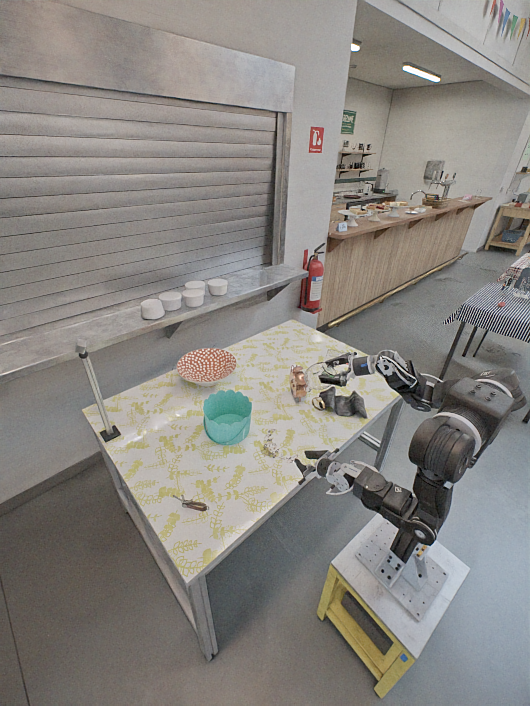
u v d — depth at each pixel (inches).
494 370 32.06
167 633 50.60
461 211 189.16
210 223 75.96
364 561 42.84
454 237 207.38
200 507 37.69
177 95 57.29
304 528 65.14
